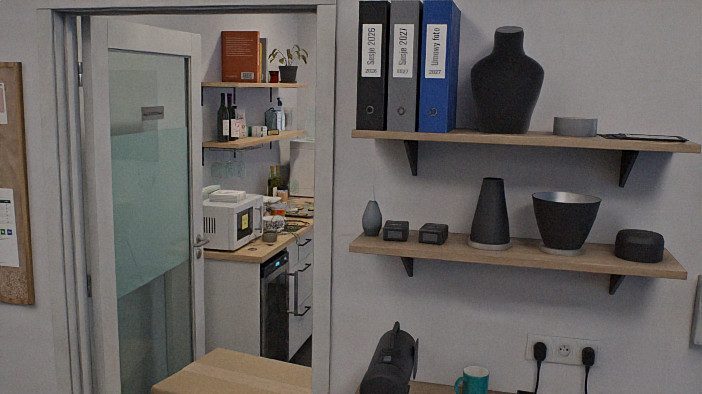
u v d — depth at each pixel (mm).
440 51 1700
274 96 5288
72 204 2408
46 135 2320
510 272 2006
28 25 2285
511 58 1765
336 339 2181
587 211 1728
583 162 1904
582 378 2001
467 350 2077
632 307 1933
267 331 3713
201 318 3480
